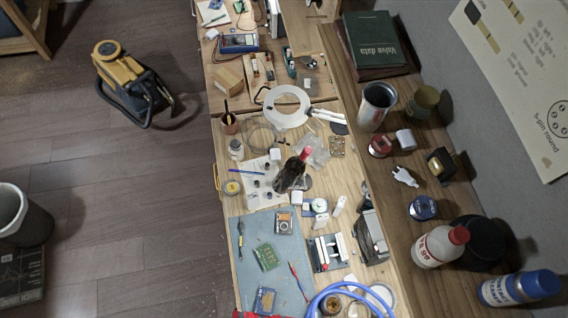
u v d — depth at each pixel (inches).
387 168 34.43
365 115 33.41
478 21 29.53
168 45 106.72
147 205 84.46
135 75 83.14
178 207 84.65
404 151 35.37
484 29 29.06
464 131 33.99
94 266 77.71
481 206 33.34
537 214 27.05
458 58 33.10
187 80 101.33
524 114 26.47
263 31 68.69
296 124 45.08
